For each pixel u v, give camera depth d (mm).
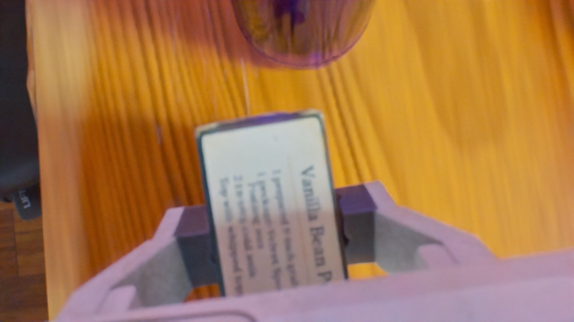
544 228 167
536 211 168
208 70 175
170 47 176
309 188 83
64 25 178
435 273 54
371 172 171
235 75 175
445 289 50
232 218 82
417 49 173
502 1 173
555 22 172
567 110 170
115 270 75
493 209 168
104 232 172
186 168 173
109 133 175
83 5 179
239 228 82
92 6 178
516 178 169
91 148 175
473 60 172
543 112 170
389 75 173
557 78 171
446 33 173
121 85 176
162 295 83
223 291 81
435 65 173
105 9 178
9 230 946
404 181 170
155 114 175
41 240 942
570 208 167
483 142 170
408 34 174
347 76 173
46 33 178
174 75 176
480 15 173
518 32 172
